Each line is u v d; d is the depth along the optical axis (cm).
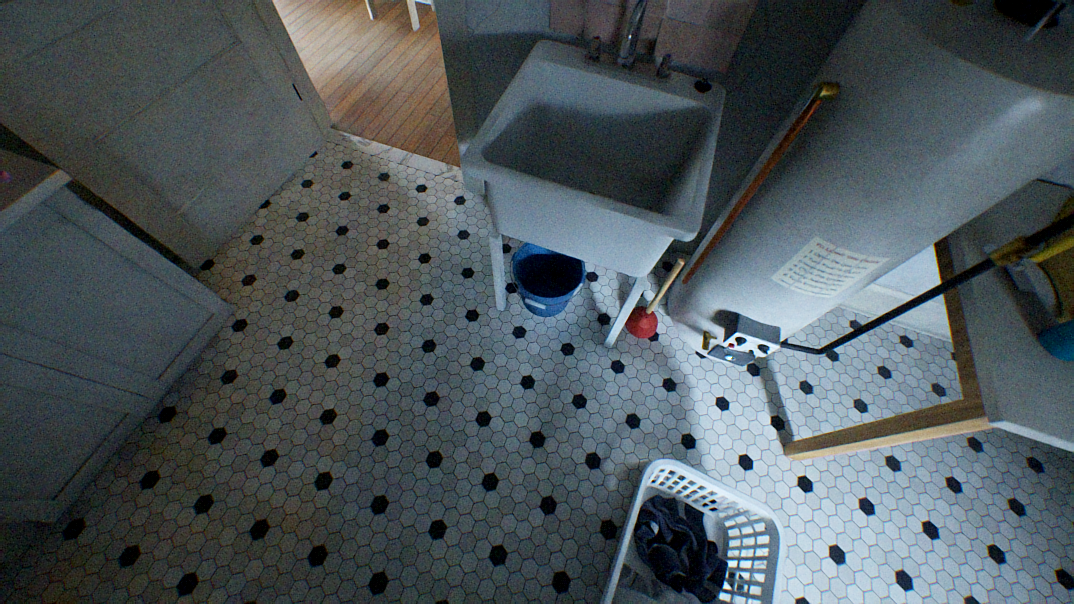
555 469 140.8
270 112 178.6
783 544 110.1
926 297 94.9
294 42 256.9
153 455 136.0
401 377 153.9
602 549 129.8
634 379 158.7
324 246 181.4
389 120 225.5
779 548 109.7
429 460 140.0
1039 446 154.4
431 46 263.2
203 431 140.5
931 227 82.7
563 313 171.4
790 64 110.9
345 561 124.4
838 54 80.8
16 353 97.7
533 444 144.5
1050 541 138.3
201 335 144.3
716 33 110.0
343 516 130.3
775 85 116.5
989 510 142.1
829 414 156.1
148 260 119.5
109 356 118.3
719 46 112.3
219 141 162.0
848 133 78.7
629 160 134.3
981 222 102.7
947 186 73.5
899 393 162.0
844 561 131.9
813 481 143.6
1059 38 64.0
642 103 117.2
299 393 148.8
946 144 68.4
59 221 98.2
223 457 136.8
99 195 130.7
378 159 210.1
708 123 107.3
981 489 145.4
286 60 180.5
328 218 189.3
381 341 160.6
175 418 142.1
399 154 212.7
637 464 143.1
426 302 170.3
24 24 104.0
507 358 160.1
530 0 119.9
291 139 192.5
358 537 127.7
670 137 122.8
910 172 74.3
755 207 107.2
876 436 109.5
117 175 133.4
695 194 93.6
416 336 162.5
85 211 101.7
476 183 195.8
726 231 122.0
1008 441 154.7
